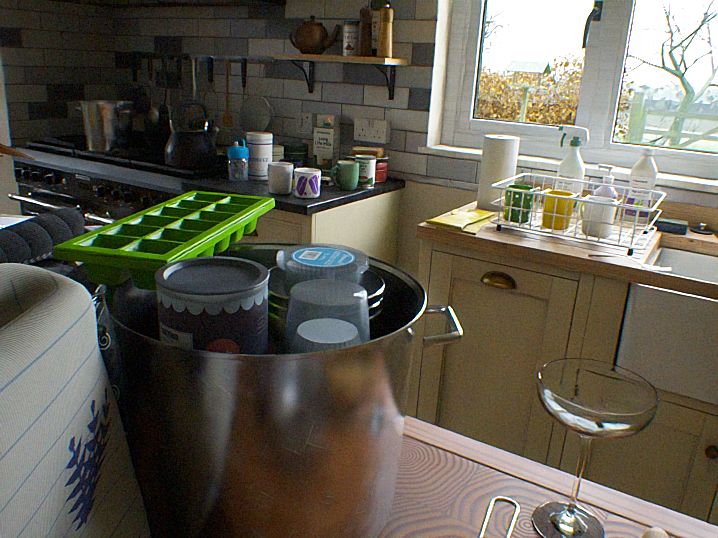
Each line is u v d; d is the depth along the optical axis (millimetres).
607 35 2004
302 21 2463
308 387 448
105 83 3085
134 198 2316
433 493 646
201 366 437
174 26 2833
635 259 1509
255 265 498
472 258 1698
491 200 1934
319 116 2485
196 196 742
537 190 1925
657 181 1918
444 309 602
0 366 283
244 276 484
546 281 1599
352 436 486
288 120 2620
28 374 295
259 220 2026
